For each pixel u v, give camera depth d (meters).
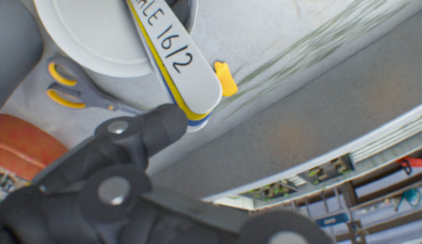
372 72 0.153
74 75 0.199
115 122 0.054
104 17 0.116
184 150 0.342
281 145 0.208
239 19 0.158
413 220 1.363
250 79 0.212
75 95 0.206
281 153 0.203
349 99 0.165
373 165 0.692
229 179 0.245
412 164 0.979
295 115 0.212
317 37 0.167
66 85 0.195
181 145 0.328
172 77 0.084
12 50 0.114
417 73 0.115
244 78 0.211
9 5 0.107
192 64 0.078
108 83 0.213
